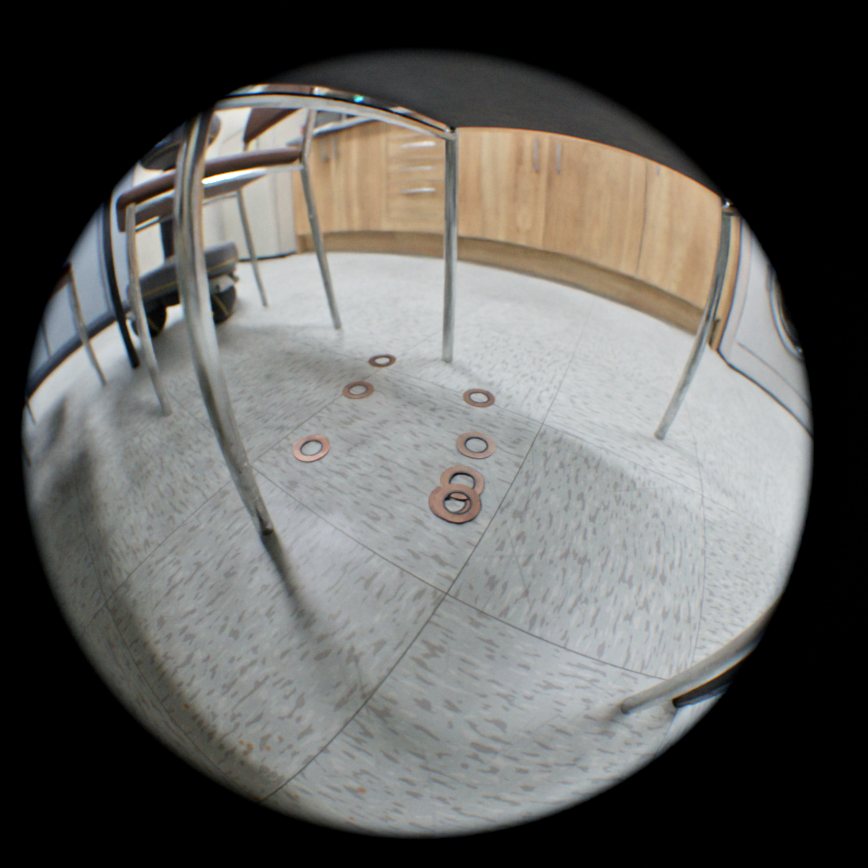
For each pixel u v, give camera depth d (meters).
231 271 1.017
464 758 0.159
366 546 0.320
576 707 0.183
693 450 0.429
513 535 0.330
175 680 0.176
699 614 0.220
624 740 0.138
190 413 0.494
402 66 0.093
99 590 0.219
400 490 0.377
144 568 0.264
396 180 1.242
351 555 0.312
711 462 0.405
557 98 0.114
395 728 0.183
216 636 0.227
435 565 0.305
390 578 0.294
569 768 0.132
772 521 0.282
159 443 0.432
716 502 0.339
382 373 0.576
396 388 0.538
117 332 1.093
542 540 0.323
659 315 1.037
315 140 1.221
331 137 1.175
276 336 0.729
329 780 0.135
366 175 1.286
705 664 0.099
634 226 0.835
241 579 0.279
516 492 0.374
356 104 0.157
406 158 1.141
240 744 0.145
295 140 1.224
